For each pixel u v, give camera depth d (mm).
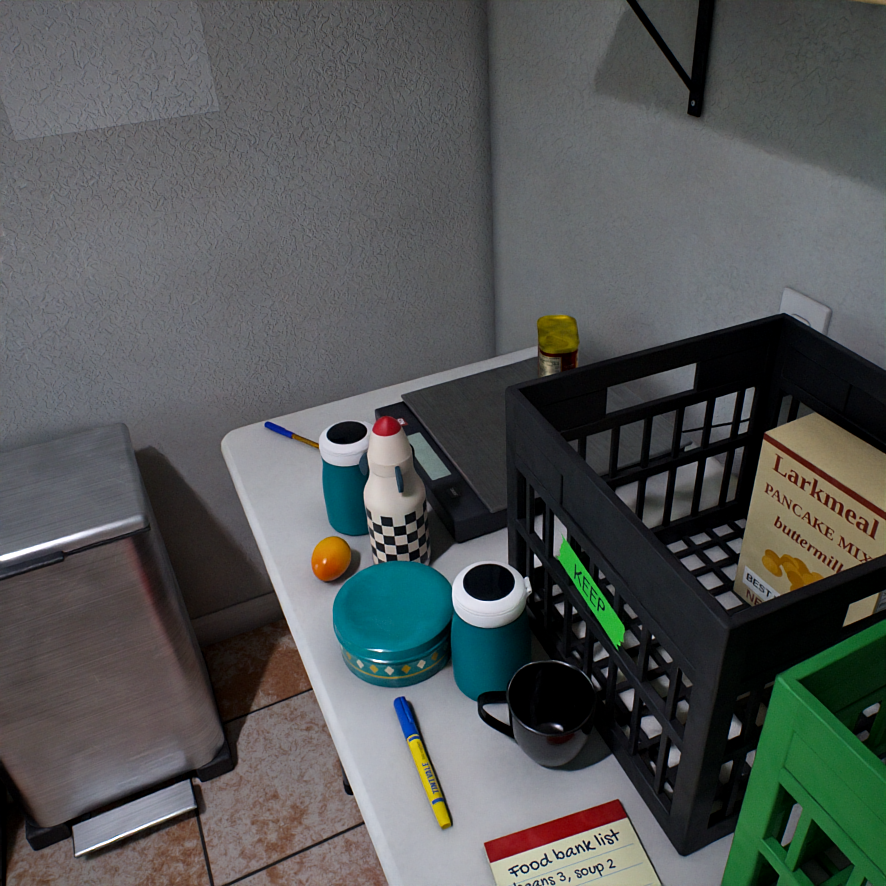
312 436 1212
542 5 1250
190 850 1463
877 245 822
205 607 1807
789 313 951
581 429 829
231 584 1805
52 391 1422
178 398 1529
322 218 1472
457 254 1627
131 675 1361
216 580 1782
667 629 599
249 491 1111
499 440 1105
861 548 726
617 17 1095
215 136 1326
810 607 549
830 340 817
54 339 1379
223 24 1250
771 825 550
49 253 1308
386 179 1486
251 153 1363
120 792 1487
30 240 1287
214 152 1337
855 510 718
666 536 977
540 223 1447
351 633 818
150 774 1497
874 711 787
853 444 768
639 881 660
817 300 914
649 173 1126
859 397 797
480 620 748
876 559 566
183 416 1552
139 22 1202
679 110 1035
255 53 1289
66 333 1383
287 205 1433
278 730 1660
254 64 1297
